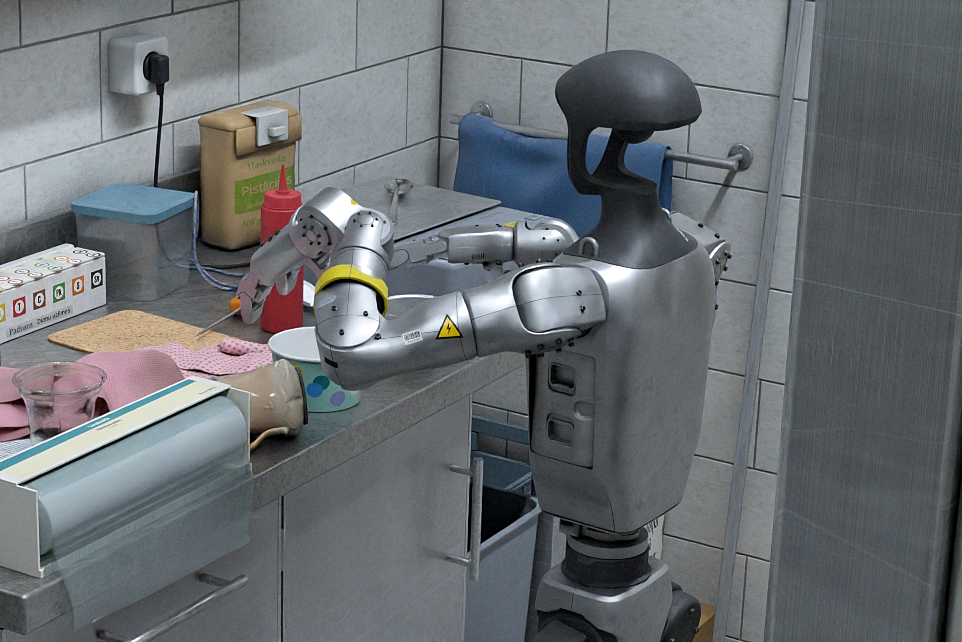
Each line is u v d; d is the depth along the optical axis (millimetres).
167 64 2855
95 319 2704
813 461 477
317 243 2209
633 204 2177
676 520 3569
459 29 3547
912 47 442
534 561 3074
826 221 461
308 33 3237
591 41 3429
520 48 3498
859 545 477
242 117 2971
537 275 2101
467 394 2606
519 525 2958
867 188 455
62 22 2762
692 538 3562
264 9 3131
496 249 2425
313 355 2509
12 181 2736
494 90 3542
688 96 2140
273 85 3185
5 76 2690
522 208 3462
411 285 2736
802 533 483
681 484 2307
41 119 2762
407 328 2084
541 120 3511
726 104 3336
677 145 3397
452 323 2080
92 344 2614
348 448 2394
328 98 3315
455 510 2698
